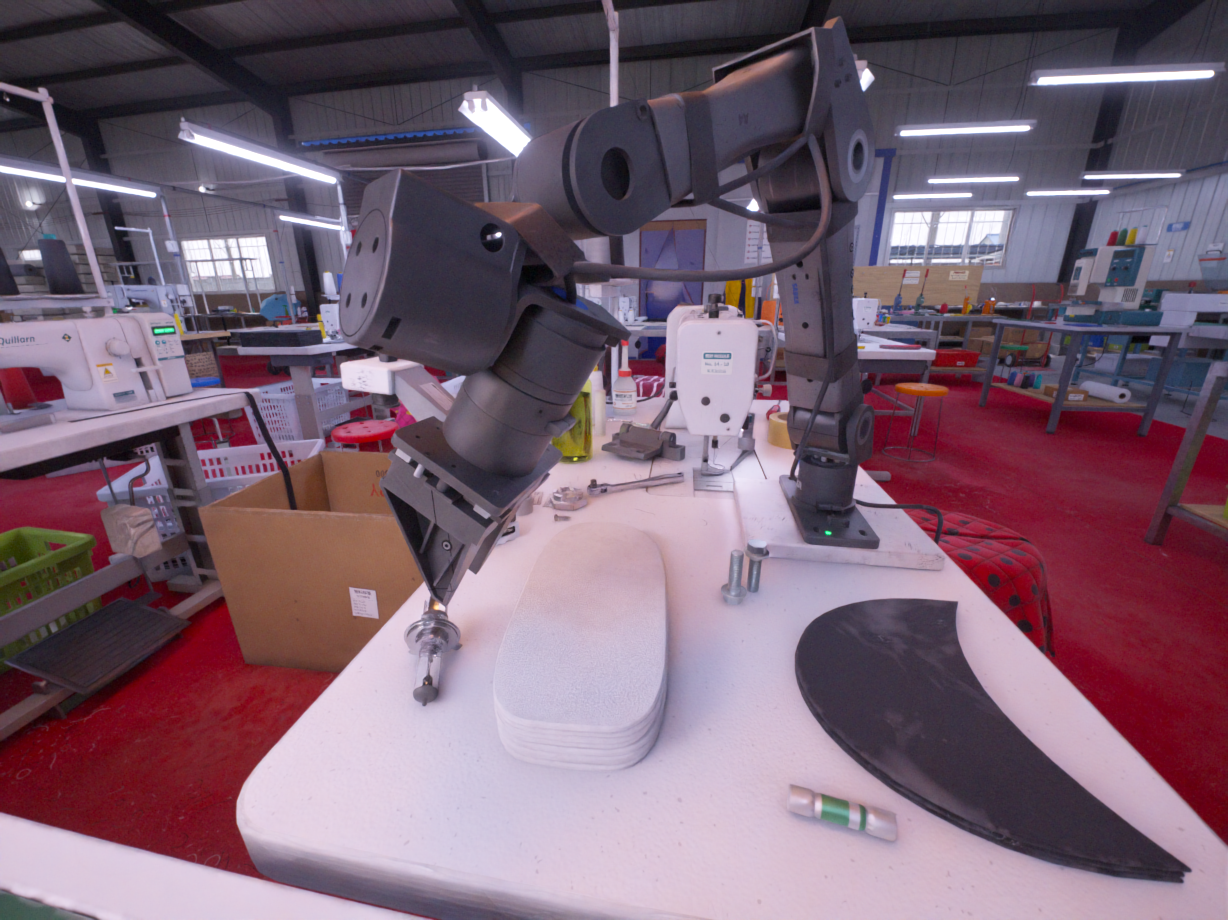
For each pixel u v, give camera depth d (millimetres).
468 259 206
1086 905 220
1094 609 1625
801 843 251
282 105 10344
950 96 8459
